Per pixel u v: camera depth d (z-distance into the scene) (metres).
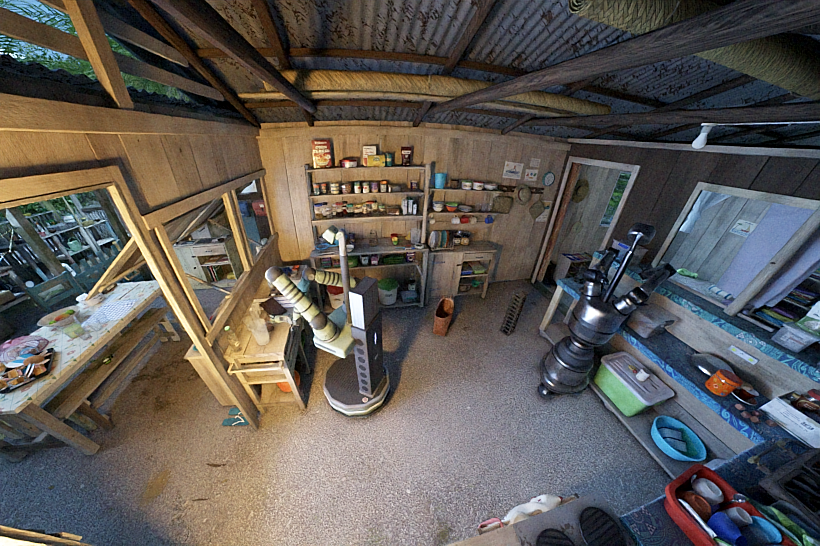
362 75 1.432
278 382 2.023
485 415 2.091
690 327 1.695
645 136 2.841
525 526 0.840
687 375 1.452
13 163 0.534
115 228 3.151
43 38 0.583
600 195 3.604
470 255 3.249
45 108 0.571
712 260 3.302
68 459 1.509
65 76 0.685
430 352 2.778
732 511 0.760
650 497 1.449
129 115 0.852
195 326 1.290
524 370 2.529
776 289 1.374
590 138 2.795
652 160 2.076
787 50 0.560
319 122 2.446
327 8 1.136
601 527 0.818
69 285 2.459
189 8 0.394
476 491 1.562
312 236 2.849
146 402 1.985
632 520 0.827
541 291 3.924
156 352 2.515
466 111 2.360
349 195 2.680
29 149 0.568
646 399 1.744
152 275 3.705
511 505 1.477
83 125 0.678
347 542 1.303
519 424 2.000
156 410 1.931
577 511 0.871
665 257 3.990
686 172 1.819
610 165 2.496
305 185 2.526
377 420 2.049
